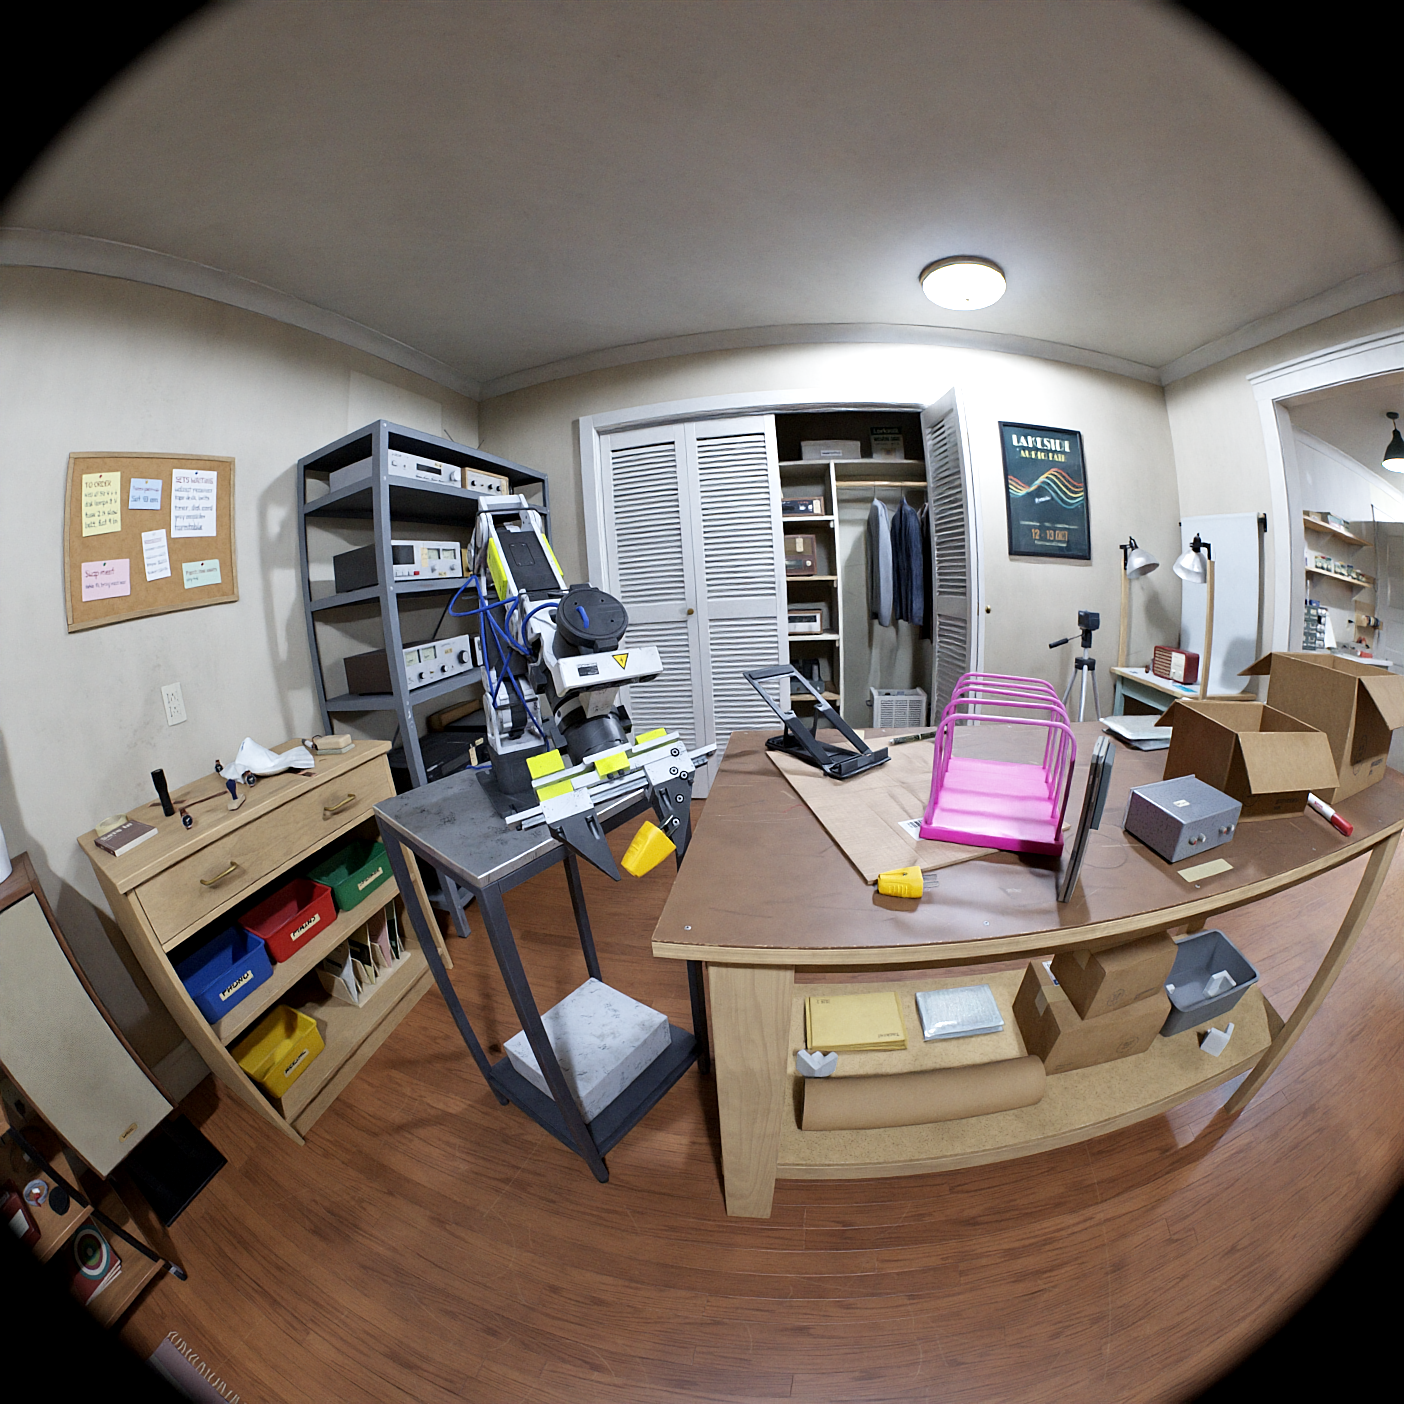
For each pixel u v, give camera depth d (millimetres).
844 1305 407
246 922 882
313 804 981
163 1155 369
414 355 1721
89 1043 285
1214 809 356
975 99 413
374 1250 444
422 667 1534
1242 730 478
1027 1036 736
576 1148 732
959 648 2025
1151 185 407
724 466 2293
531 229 1068
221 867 694
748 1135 543
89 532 553
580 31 312
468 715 2200
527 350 1973
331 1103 808
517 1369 260
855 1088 666
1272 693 470
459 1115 877
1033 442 1878
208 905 641
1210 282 652
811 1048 860
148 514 740
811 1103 656
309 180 502
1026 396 1824
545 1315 398
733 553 2395
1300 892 887
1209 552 1239
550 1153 805
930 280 1322
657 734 486
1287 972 641
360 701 1433
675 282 1529
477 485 1836
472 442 2352
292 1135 632
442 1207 609
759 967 452
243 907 1043
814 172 856
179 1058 647
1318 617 1427
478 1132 836
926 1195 614
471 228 986
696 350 2086
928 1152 571
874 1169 588
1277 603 1112
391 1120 814
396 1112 843
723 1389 251
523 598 459
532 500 2441
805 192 958
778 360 2039
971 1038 802
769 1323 393
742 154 797
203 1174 401
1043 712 2208
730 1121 537
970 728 909
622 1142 849
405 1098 894
